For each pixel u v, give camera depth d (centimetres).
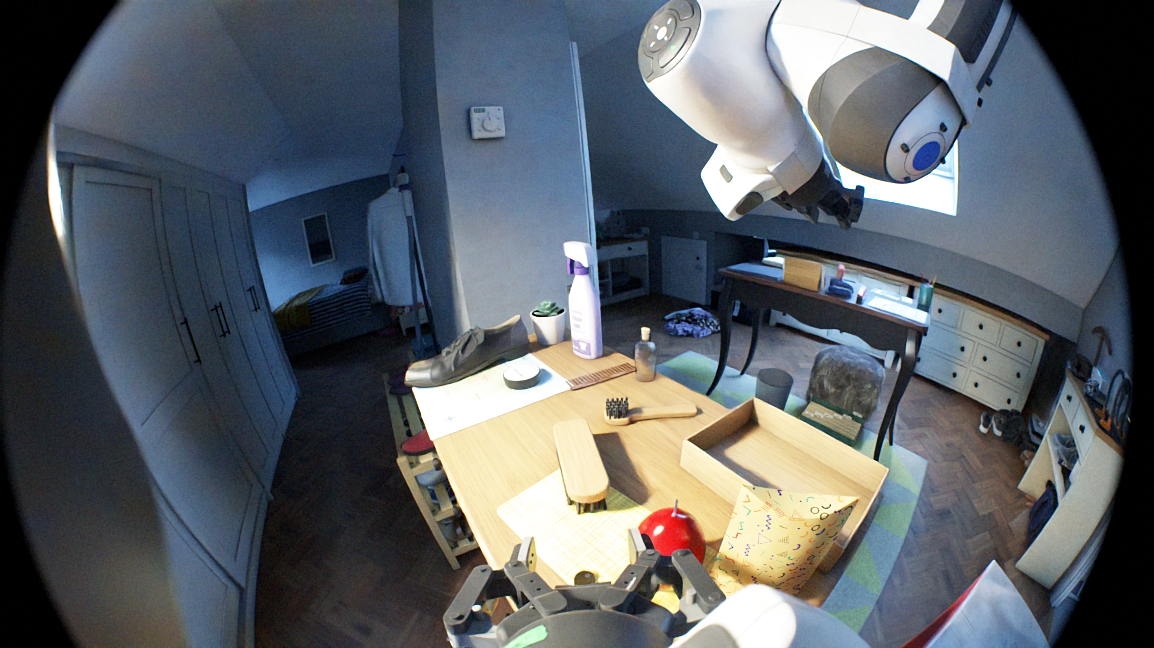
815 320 135.7
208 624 48.9
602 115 255.7
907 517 93.2
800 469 38.0
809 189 24.9
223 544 82.4
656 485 41.1
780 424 44.0
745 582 22.2
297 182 373.3
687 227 364.5
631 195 391.6
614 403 53.7
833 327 128.0
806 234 245.7
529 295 97.1
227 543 85.6
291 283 512.1
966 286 128.2
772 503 19.2
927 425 138.4
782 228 264.9
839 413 142.6
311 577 104.5
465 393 66.8
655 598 27.1
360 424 216.7
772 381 182.3
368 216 178.5
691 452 40.8
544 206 90.3
